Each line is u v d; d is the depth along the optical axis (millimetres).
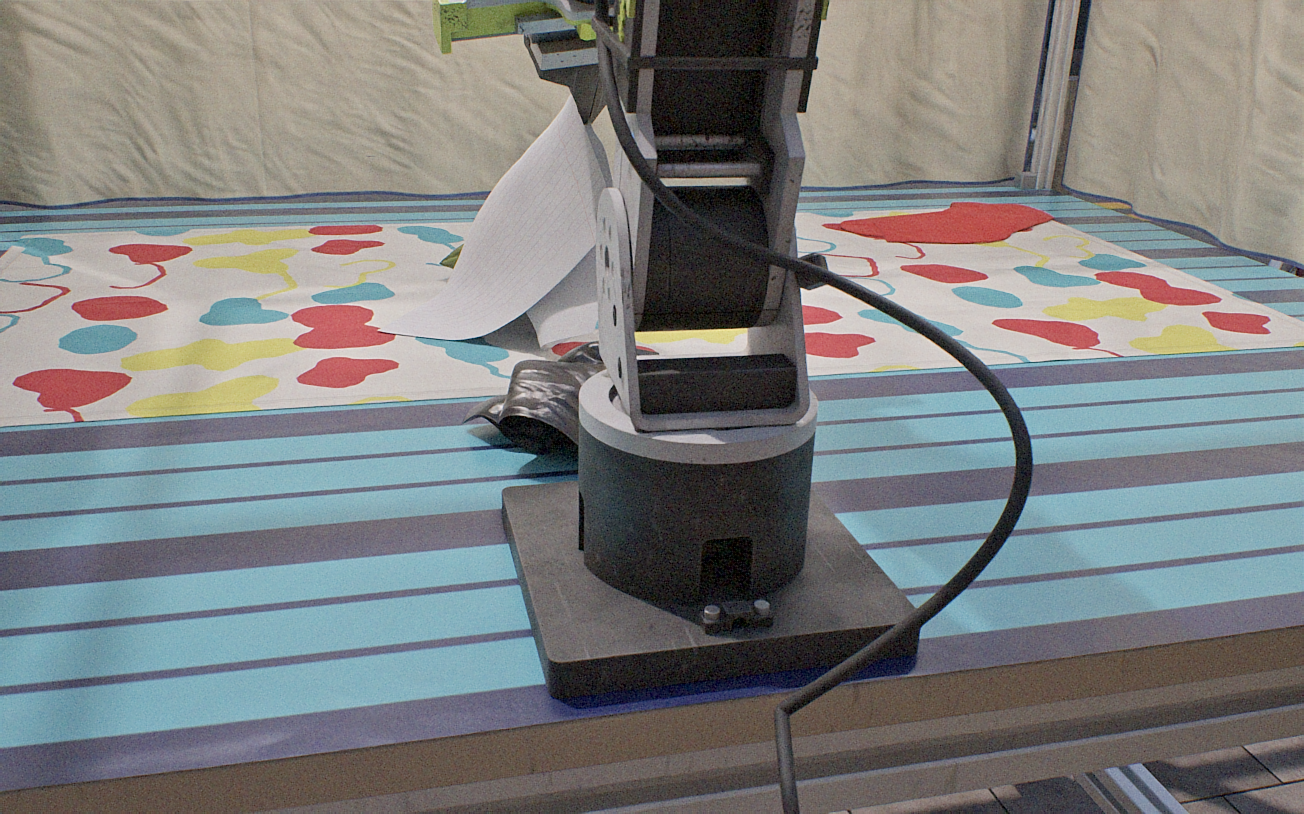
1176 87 1128
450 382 684
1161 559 503
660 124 429
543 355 735
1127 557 504
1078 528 528
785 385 418
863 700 414
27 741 369
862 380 708
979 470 586
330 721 384
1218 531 529
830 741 431
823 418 647
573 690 397
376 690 400
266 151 1148
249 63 1115
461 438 608
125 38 1087
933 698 422
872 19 1231
